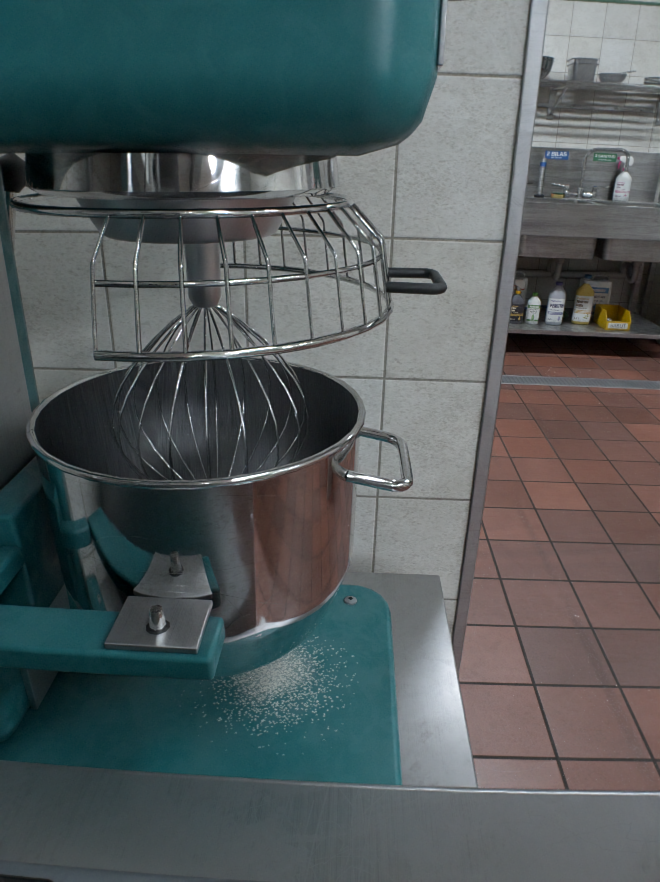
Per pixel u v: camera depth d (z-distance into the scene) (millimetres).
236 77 293
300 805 217
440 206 828
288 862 199
